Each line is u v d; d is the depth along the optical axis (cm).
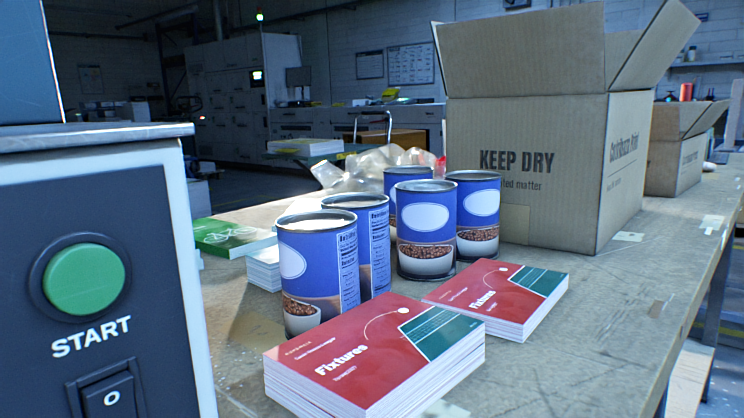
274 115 713.6
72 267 19.0
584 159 61.1
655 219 79.4
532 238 67.9
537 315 44.9
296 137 690.8
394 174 67.5
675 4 55.8
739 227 325.6
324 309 41.7
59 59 979.6
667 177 93.7
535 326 44.8
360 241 48.4
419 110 539.1
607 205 64.6
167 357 23.5
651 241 68.3
